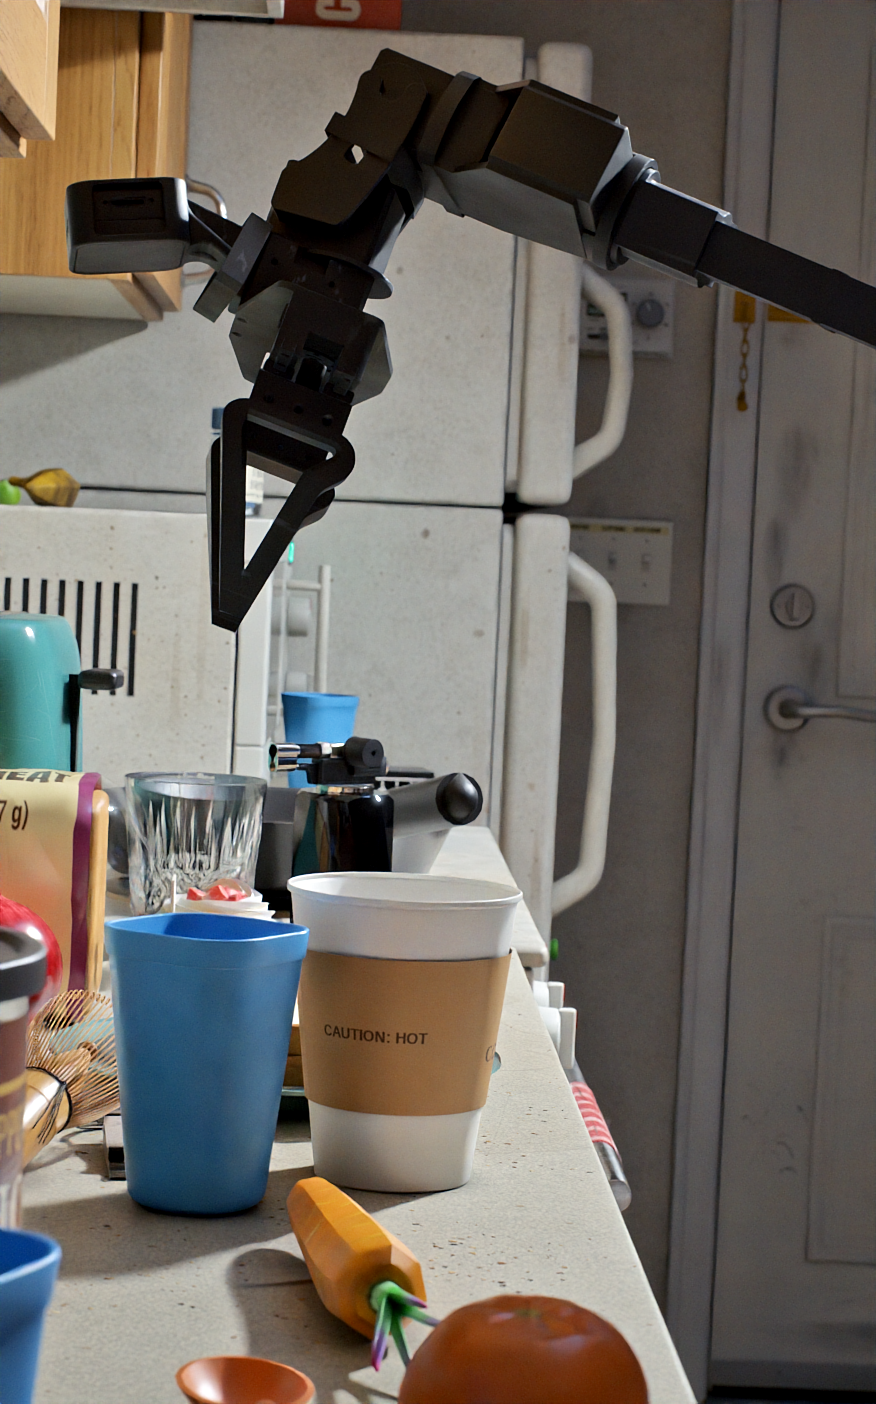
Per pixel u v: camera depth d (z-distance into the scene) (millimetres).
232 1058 994
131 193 1104
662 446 3894
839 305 1080
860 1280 3970
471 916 1046
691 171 3873
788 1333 3972
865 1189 3962
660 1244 3958
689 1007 3924
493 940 1058
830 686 3920
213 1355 836
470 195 1129
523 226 1133
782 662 3917
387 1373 826
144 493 2956
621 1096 3945
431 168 1118
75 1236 970
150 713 2503
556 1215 1035
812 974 3943
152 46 2492
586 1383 684
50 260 2475
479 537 2964
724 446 3880
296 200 1115
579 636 3906
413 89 1118
